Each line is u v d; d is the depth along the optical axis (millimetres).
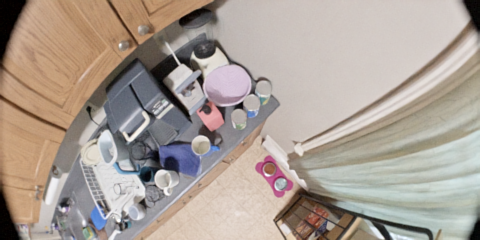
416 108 193
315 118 637
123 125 402
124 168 644
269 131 1293
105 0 142
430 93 138
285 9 346
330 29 294
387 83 255
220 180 1509
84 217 515
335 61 357
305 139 860
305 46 404
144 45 570
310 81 504
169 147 649
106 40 216
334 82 414
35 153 123
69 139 452
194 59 701
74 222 515
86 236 392
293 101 688
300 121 765
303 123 754
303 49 420
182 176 655
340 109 470
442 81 97
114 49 253
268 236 1330
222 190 1479
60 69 142
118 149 471
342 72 362
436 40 77
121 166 623
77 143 520
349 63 322
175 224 1344
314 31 337
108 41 223
